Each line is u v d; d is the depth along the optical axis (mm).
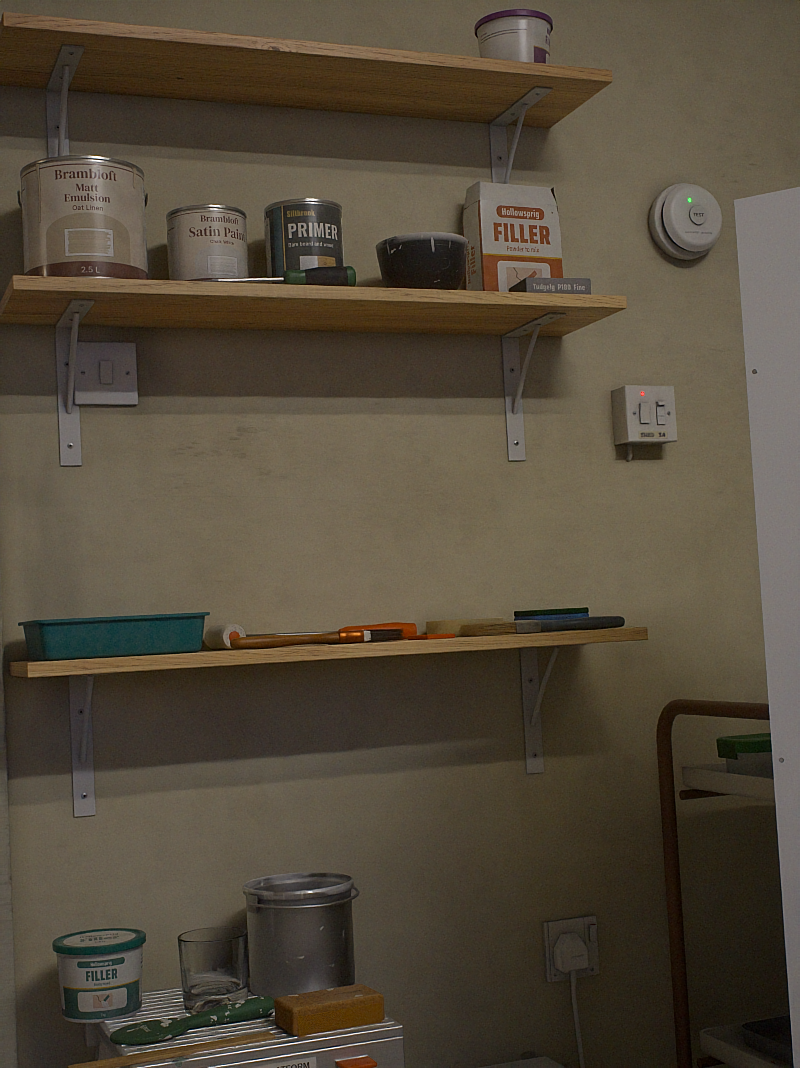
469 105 2162
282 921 1848
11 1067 1880
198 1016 1732
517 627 1991
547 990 2170
